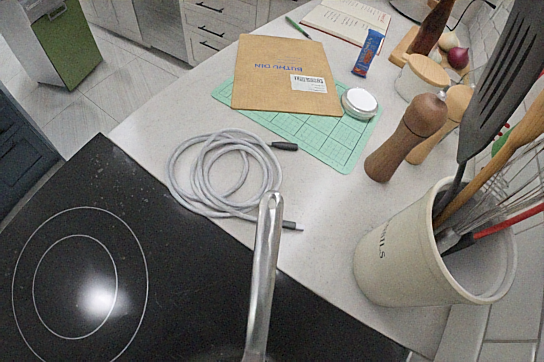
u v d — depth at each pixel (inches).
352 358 9.94
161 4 52.74
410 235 7.77
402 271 8.11
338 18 25.07
